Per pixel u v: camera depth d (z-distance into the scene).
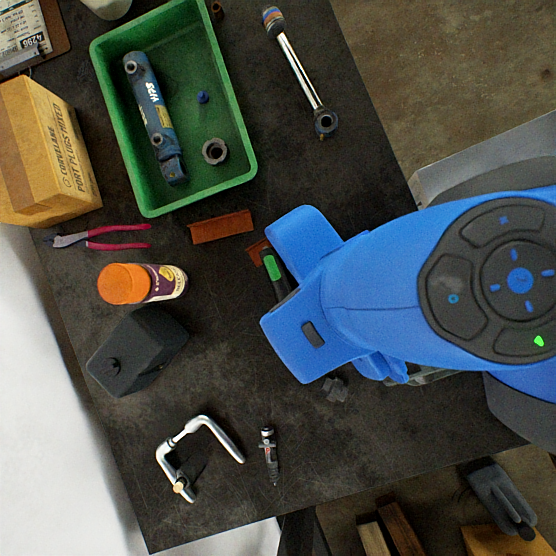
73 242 0.741
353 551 1.563
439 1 1.457
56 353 0.779
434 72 1.465
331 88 0.658
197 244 0.708
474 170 0.681
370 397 0.658
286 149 0.674
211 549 1.024
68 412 0.749
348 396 0.665
